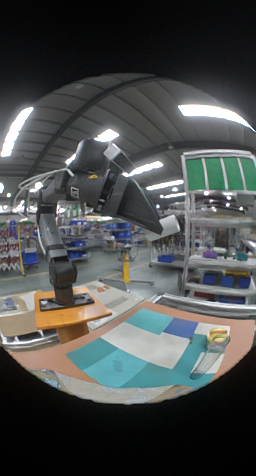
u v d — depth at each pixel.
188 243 1.489
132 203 0.226
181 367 0.161
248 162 0.911
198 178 1.357
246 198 1.356
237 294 1.121
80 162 0.236
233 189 1.117
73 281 0.416
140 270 3.655
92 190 0.239
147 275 3.254
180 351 0.211
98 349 0.229
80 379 0.132
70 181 0.254
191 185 1.421
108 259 4.900
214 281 1.403
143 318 0.358
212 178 1.254
